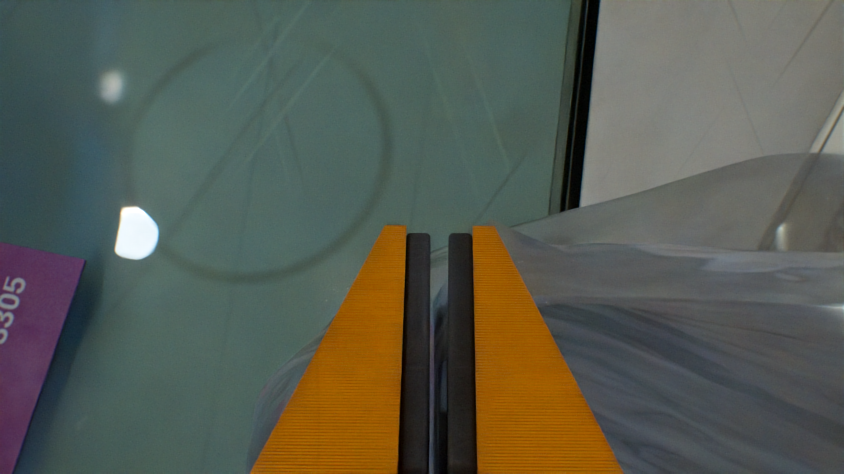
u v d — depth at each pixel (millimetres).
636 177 433
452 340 151
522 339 149
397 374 144
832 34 439
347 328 150
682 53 443
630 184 433
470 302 155
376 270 158
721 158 432
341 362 146
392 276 157
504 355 147
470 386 145
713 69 440
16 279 444
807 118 432
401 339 148
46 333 438
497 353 147
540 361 146
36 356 436
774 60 439
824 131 288
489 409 140
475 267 158
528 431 138
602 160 436
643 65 443
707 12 446
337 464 134
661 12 447
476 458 138
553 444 136
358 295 154
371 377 144
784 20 442
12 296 443
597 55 446
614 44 446
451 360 148
